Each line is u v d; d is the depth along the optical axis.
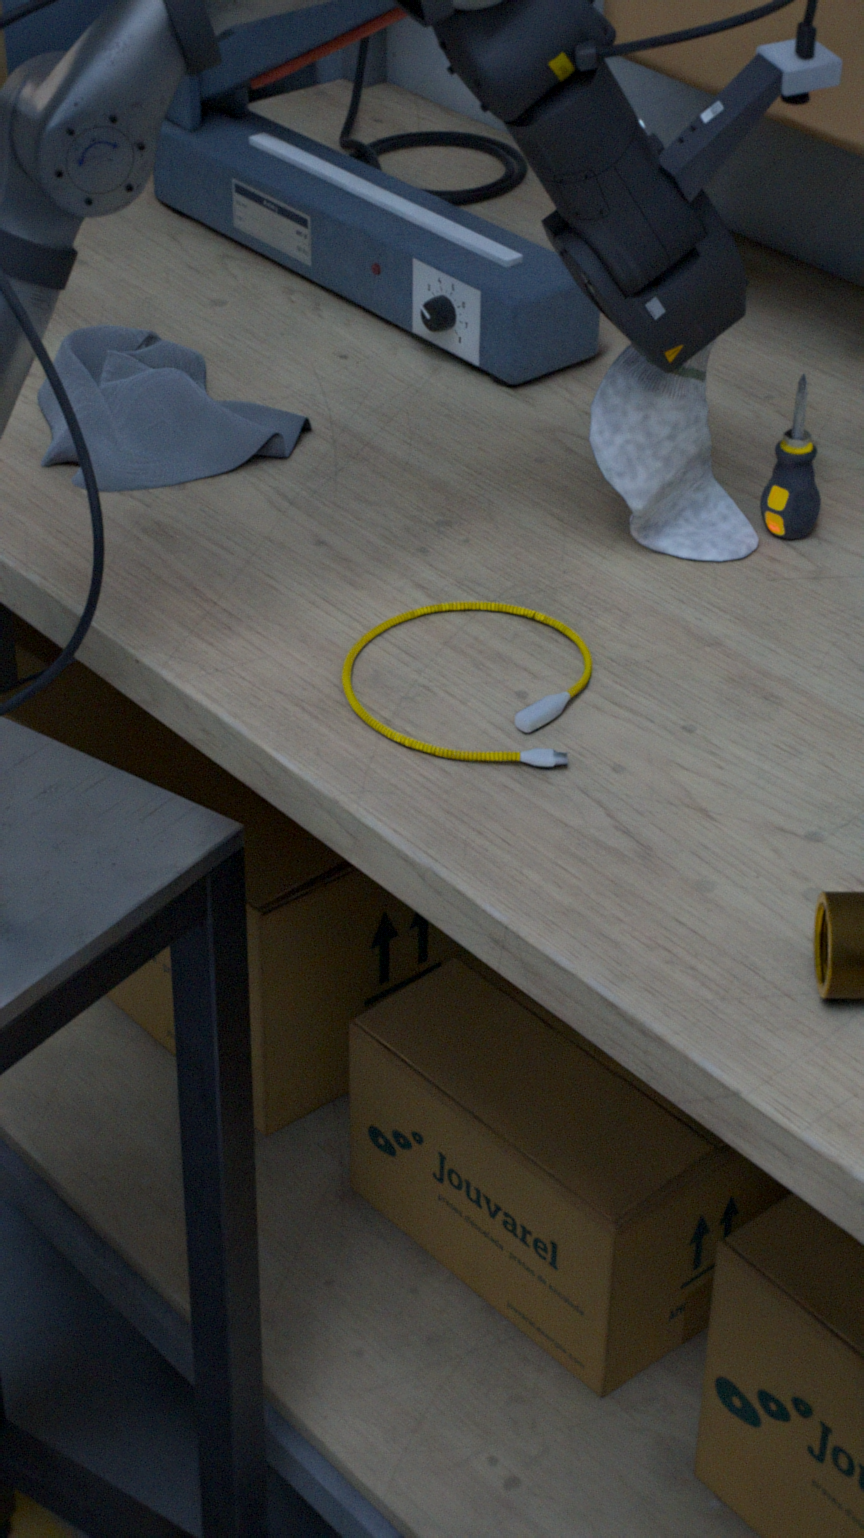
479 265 1.858
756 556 1.659
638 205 1.441
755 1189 1.962
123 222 2.098
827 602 1.612
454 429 1.801
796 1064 1.249
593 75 1.388
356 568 1.639
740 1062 1.250
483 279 1.837
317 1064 2.182
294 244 1.988
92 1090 2.228
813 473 1.655
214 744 1.517
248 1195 1.688
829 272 2.028
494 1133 1.926
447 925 1.387
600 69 1.391
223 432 1.745
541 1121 1.928
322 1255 2.068
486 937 1.361
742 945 1.325
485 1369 1.971
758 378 1.874
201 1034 1.592
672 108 2.098
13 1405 2.230
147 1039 2.284
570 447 1.781
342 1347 1.987
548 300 1.824
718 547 1.653
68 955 1.425
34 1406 2.229
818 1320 1.693
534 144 1.408
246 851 2.104
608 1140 1.910
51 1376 2.258
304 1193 2.126
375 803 1.426
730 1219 1.956
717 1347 1.801
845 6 1.628
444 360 1.892
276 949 2.079
